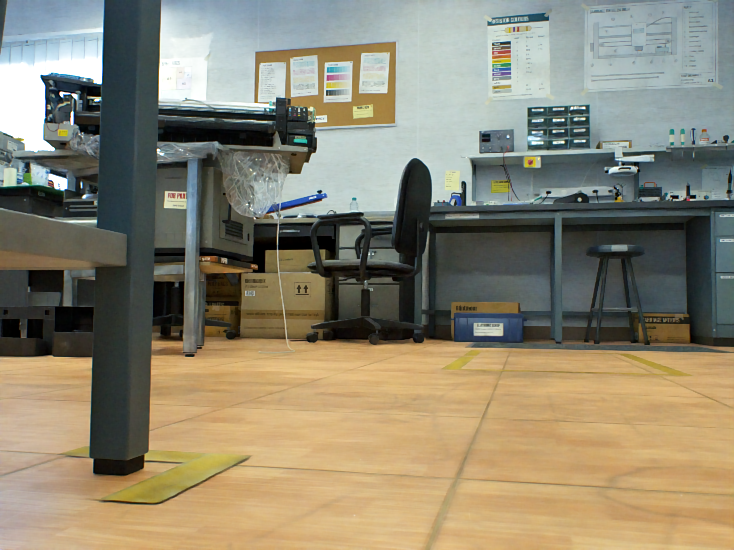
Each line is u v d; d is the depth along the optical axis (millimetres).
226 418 1006
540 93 4880
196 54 5462
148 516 517
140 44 664
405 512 535
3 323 2444
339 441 833
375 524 504
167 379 1587
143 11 669
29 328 2666
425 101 5055
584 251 4764
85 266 653
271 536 474
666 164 4683
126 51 664
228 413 1056
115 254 632
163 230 2531
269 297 4354
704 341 4080
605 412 1116
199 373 1756
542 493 598
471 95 4987
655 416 1077
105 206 660
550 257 4745
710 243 3908
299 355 2579
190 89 5452
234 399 1230
